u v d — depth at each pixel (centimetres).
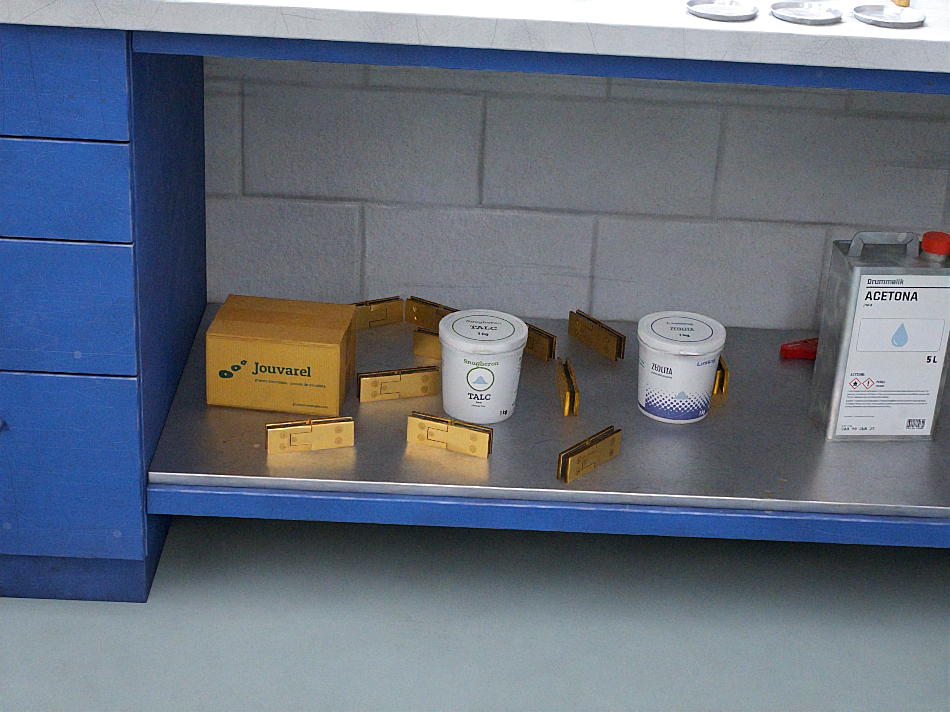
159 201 231.7
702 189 284.1
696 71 206.9
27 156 209.1
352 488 232.9
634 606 249.5
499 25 199.2
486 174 282.6
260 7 198.0
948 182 284.3
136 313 219.1
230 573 251.5
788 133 280.1
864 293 241.4
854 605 253.1
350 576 252.6
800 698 230.9
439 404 255.5
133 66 207.2
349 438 241.0
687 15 204.8
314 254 288.4
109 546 233.0
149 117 220.5
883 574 261.6
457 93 277.0
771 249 288.9
